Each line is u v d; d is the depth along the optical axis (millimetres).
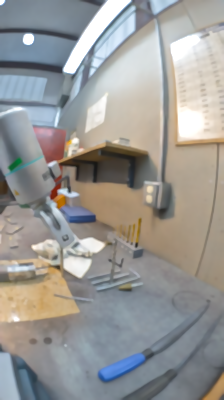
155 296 356
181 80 472
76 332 228
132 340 217
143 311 301
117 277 433
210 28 236
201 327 226
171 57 480
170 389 95
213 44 275
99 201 1177
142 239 751
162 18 422
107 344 206
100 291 372
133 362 150
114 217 986
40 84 3714
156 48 549
